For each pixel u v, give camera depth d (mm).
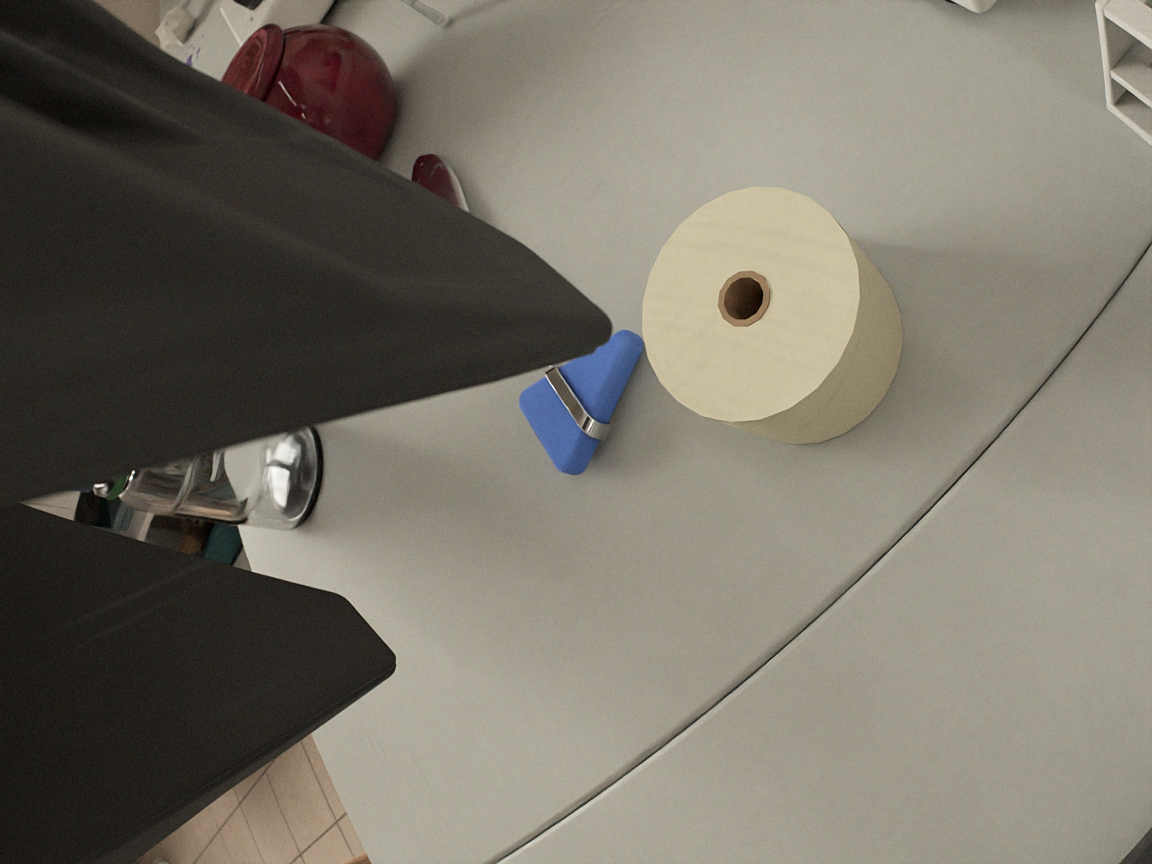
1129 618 141
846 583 192
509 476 272
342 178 51
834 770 182
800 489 204
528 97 304
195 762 62
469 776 261
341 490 338
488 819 252
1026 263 172
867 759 177
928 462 183
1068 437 160
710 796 202
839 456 199
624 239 258
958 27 190
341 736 314
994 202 180
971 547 172
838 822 177
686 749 210
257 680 74
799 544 202
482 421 286
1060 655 151
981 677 163
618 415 247
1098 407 156
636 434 242
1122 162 155
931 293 189
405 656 293
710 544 219
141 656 67
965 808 156
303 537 354
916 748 169
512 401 278
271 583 84
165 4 1032
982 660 164
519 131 303
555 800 236
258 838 1982
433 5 374
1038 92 173
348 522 330
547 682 246
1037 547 161
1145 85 133
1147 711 132
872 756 176
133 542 76
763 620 204
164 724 63
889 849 166
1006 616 162
